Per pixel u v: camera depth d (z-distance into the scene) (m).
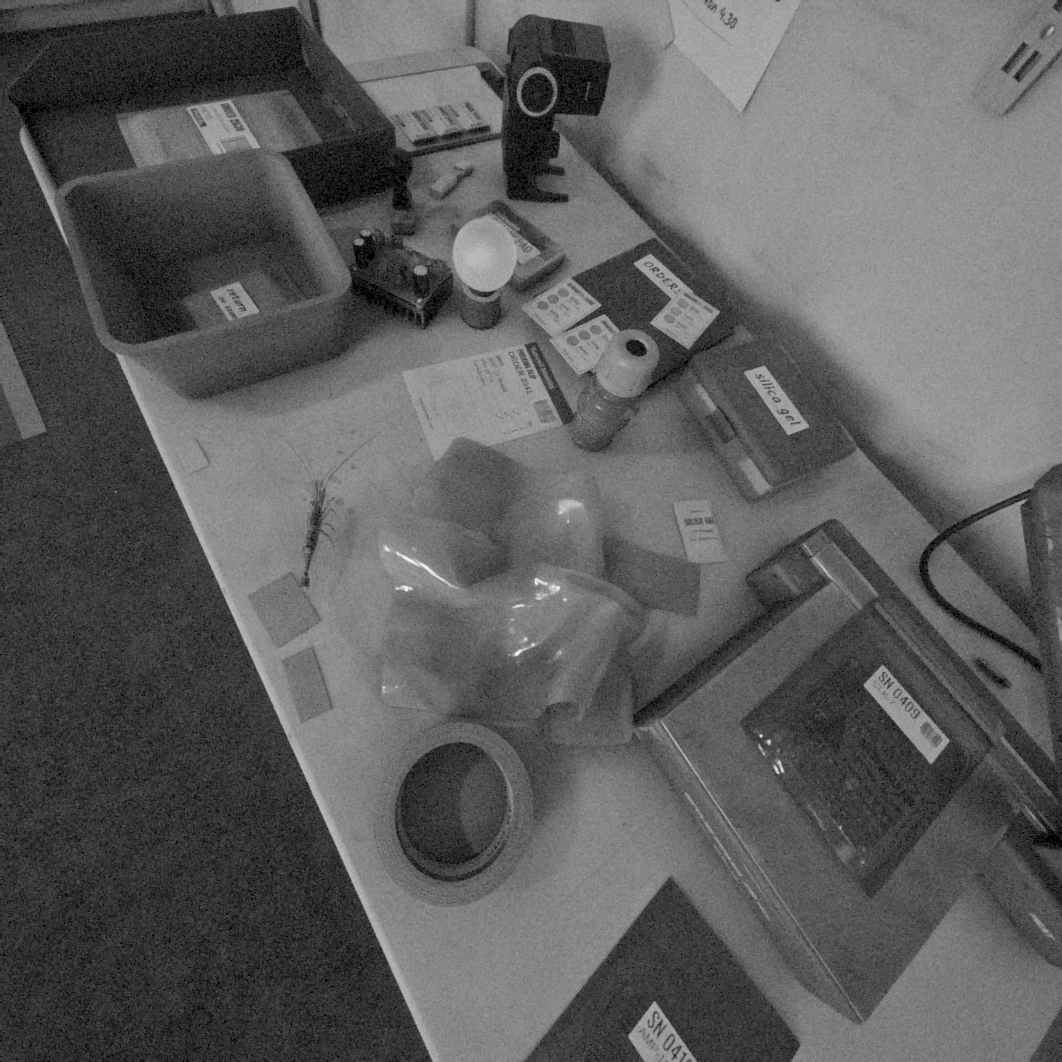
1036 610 0.285
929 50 0.375
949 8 0.357
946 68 0.371
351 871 0.322
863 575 0.400
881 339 0.492
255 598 0.379
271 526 0.404
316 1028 0.828
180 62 0.575
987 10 0.343
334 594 0.389
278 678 0.360
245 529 0.400
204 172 0.445
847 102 0.430
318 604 0.385
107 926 0.842
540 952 0.318
